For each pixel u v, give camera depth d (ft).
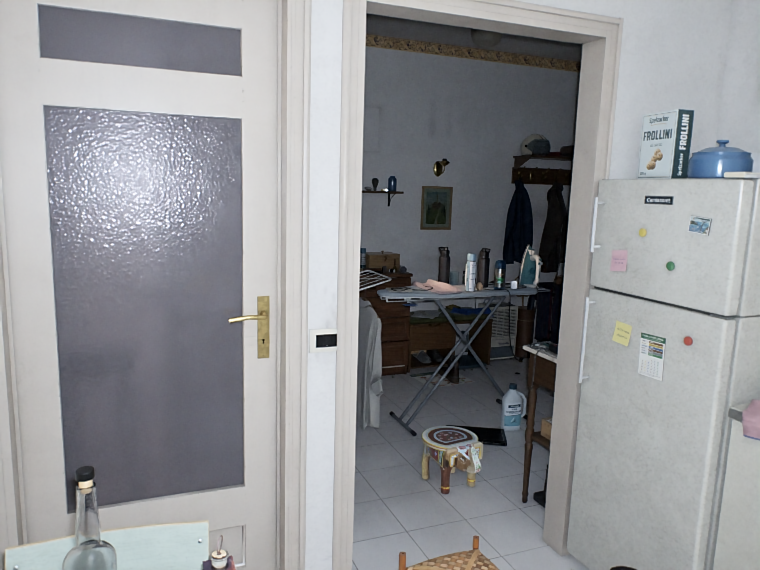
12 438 5.661
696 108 8.080
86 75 5.569
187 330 6.343
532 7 6.832
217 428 6.636
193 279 6.282
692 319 6.320
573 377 8.068
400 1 6.281
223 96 6.045
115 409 6.201
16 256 5.594
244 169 6.237
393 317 16.047
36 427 5.894
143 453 6.379
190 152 6.070
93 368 6.058
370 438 12.208
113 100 5.685
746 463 5.983
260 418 6.741
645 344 6.904
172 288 6.218
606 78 7.408
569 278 8.074
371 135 16.462
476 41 12.144
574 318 8.010
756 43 7.726
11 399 5.681
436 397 14.723
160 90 5.822
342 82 6.191
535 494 10.029
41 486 5.999
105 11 5.548
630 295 7.164
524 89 18.015
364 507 9.574
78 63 5.530
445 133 17.280
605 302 7.474
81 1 5.460
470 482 10.315
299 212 6.243
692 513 6.403
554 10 6.943
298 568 6.911
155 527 4.162
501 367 17.383
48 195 5.629
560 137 18.770
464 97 17.321
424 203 17.373
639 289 6.967
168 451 6.475
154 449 6.416
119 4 5.576
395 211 17.092
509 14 6.775
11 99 5.382
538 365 9.314
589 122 7.625
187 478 6.601
